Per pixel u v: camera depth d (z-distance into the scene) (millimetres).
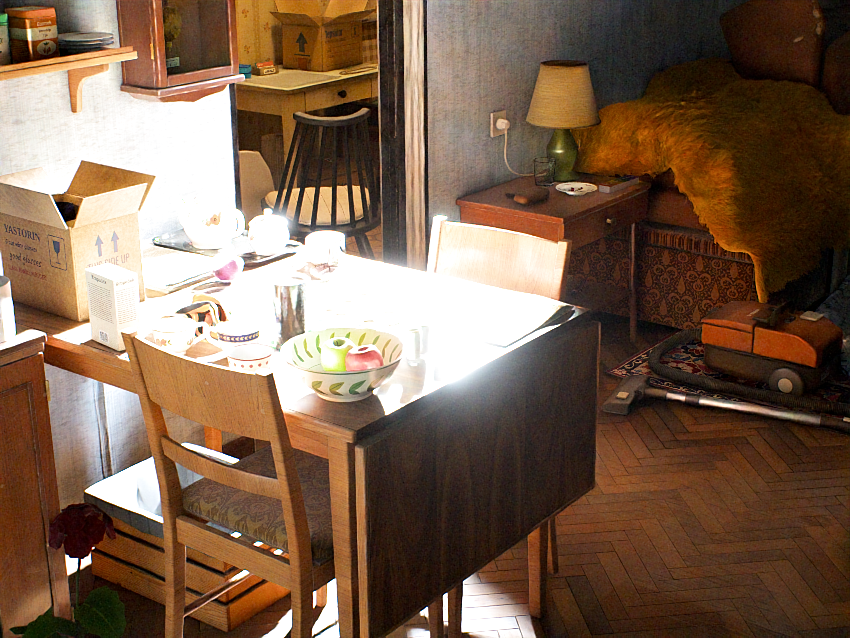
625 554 3381
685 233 4702
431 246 3237
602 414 4212
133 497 3343
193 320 2650
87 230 2794
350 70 5979
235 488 2706
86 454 3446
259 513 2605
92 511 929
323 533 2528
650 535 3473
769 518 3554
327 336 2527
